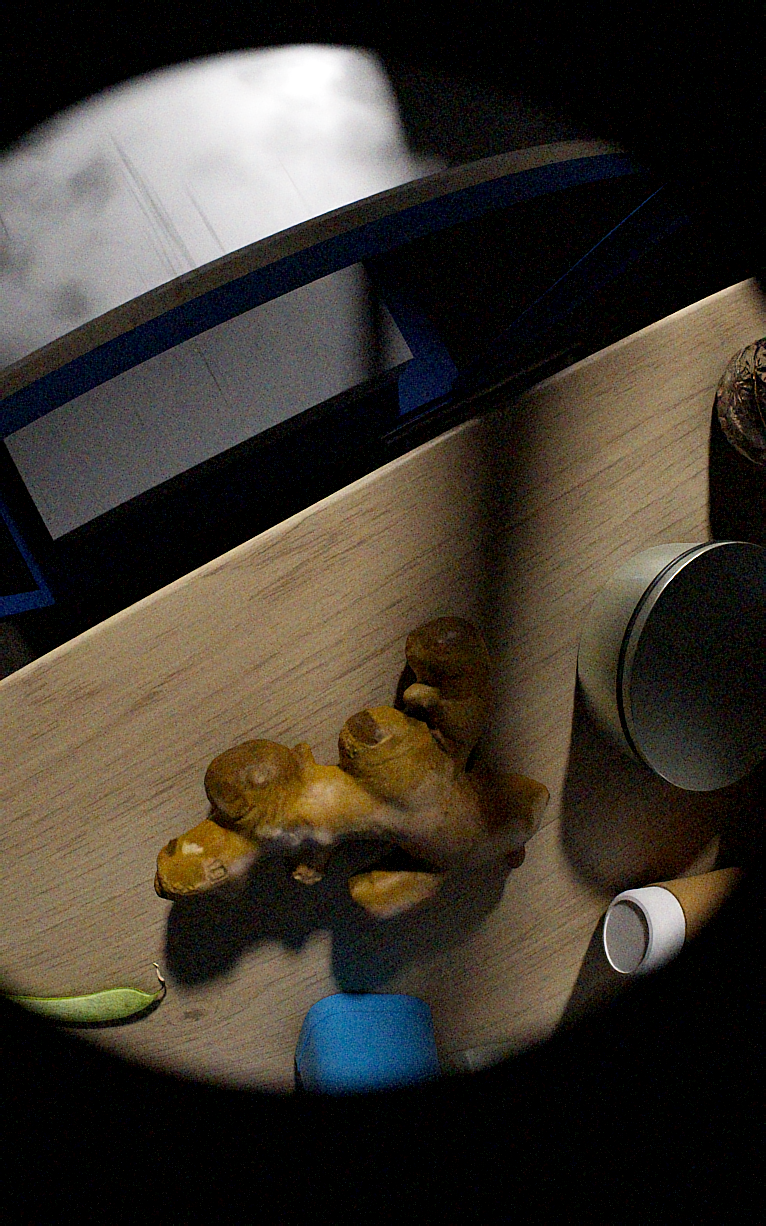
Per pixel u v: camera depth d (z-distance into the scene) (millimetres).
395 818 155
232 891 156
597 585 193
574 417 189
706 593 162
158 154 146
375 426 824
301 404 712
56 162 143
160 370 691
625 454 192
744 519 199
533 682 193
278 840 153
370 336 716
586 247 1068
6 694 175
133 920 183
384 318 716
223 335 697
